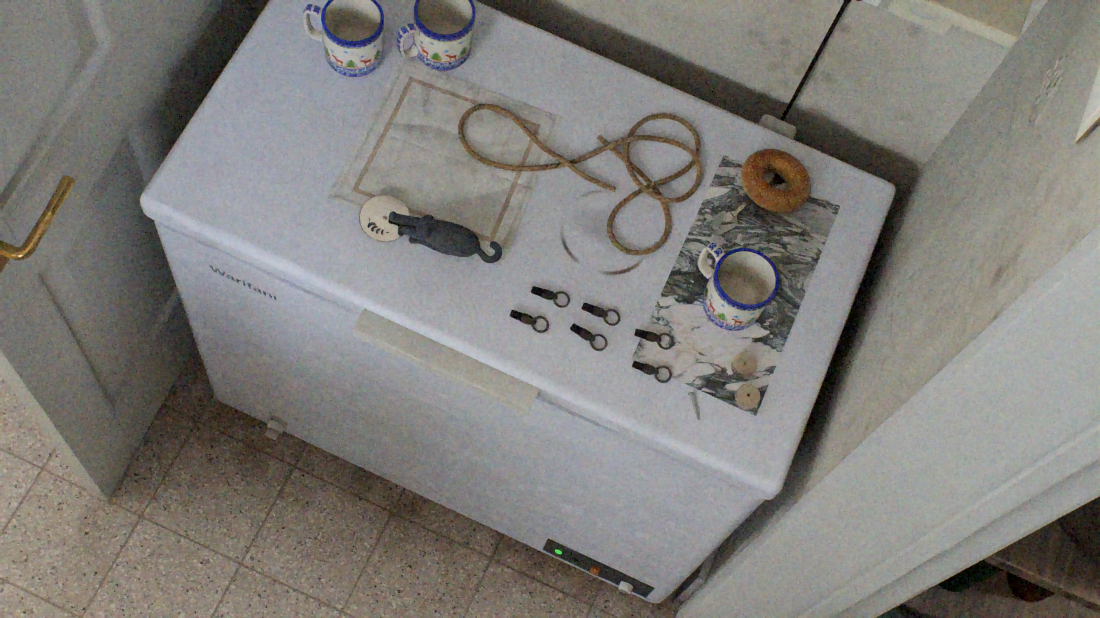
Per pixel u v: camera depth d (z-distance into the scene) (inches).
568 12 83.48
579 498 85.87
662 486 77.45
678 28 80.32
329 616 98.93
